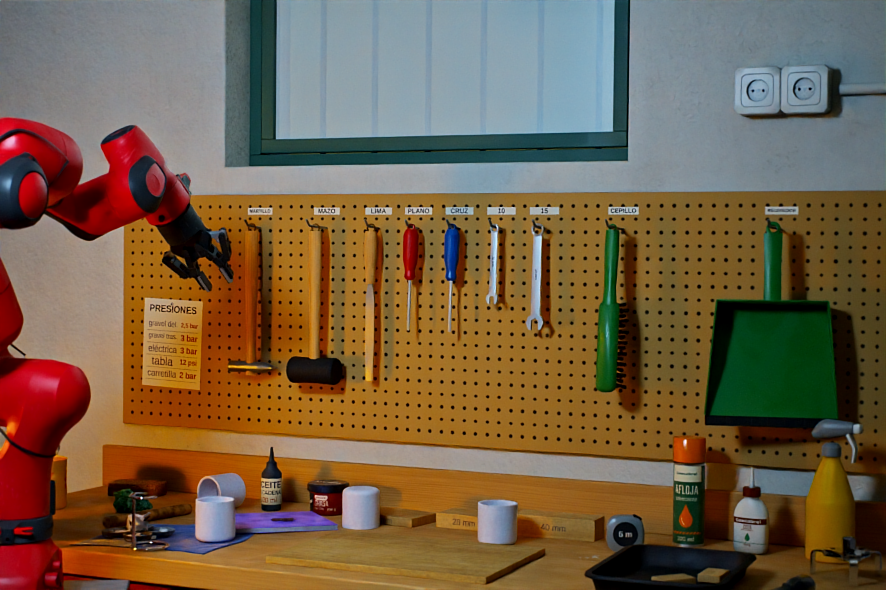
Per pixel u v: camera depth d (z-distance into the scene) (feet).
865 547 9.450
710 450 9.859
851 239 9.461
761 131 9.725
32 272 12.115
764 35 9.701
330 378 10.721
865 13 9.443
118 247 11.771
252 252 11.058
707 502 9.850
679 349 9.926
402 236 10.719
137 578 9.140
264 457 11.198
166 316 11.541
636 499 10.044
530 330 10.345
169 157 11.559
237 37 11.479
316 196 10.990
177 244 9.634
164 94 11.563
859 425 9.054
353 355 10.902
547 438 10.315
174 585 9.035
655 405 10.001
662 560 8.941
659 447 9.998
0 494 8.258
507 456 10.496
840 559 8.618
